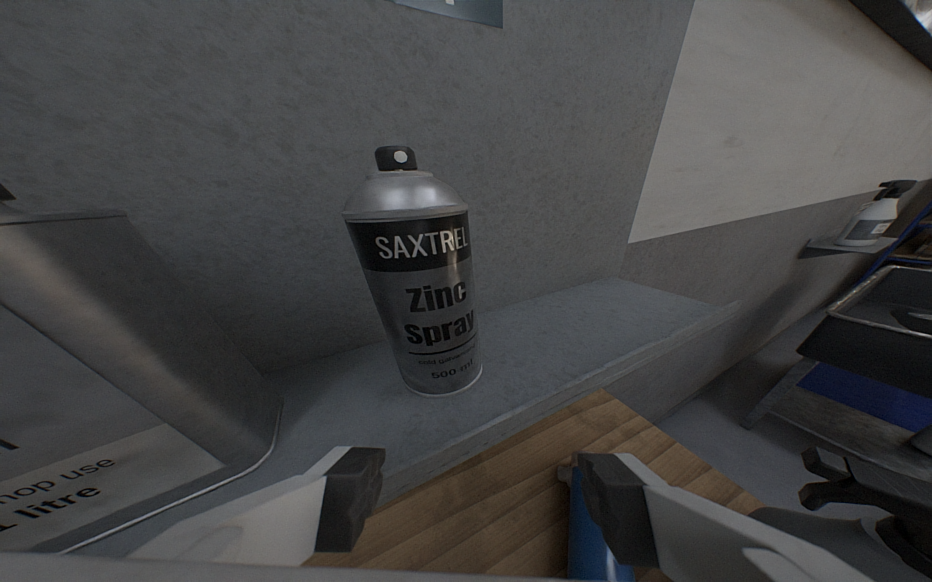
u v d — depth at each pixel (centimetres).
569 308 27.7
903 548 15.1
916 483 14.5
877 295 114.1
